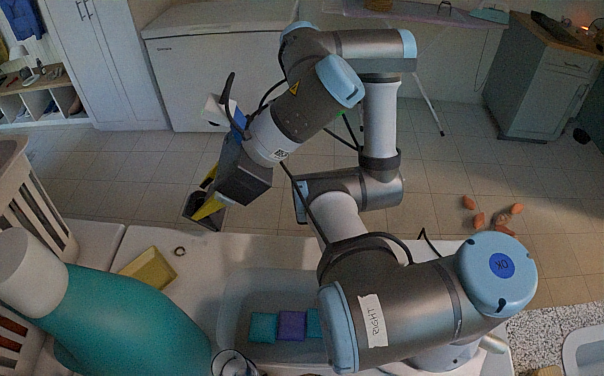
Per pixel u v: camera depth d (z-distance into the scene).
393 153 0.470
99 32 1.658
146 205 1.830
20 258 0.176
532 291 0.251
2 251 0.179
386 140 0.455
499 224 1.737
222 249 0.530
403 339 0.251
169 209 1.813
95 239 0.532
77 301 0.225
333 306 0.260
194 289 0.478
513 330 0.489
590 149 2.272
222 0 1.964
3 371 0.288
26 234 0.191
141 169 2.040
